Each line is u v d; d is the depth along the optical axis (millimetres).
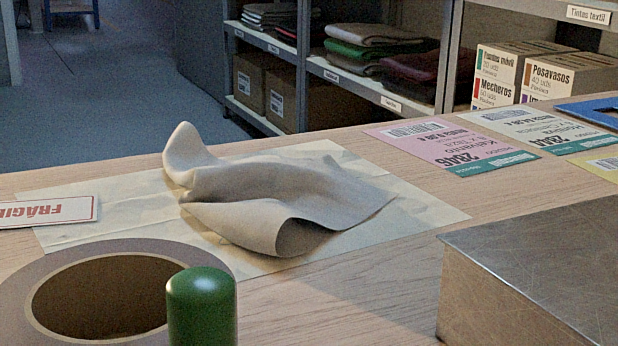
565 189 593
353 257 472
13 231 496
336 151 667
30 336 298
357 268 458
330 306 415
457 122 765
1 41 4186
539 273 331
